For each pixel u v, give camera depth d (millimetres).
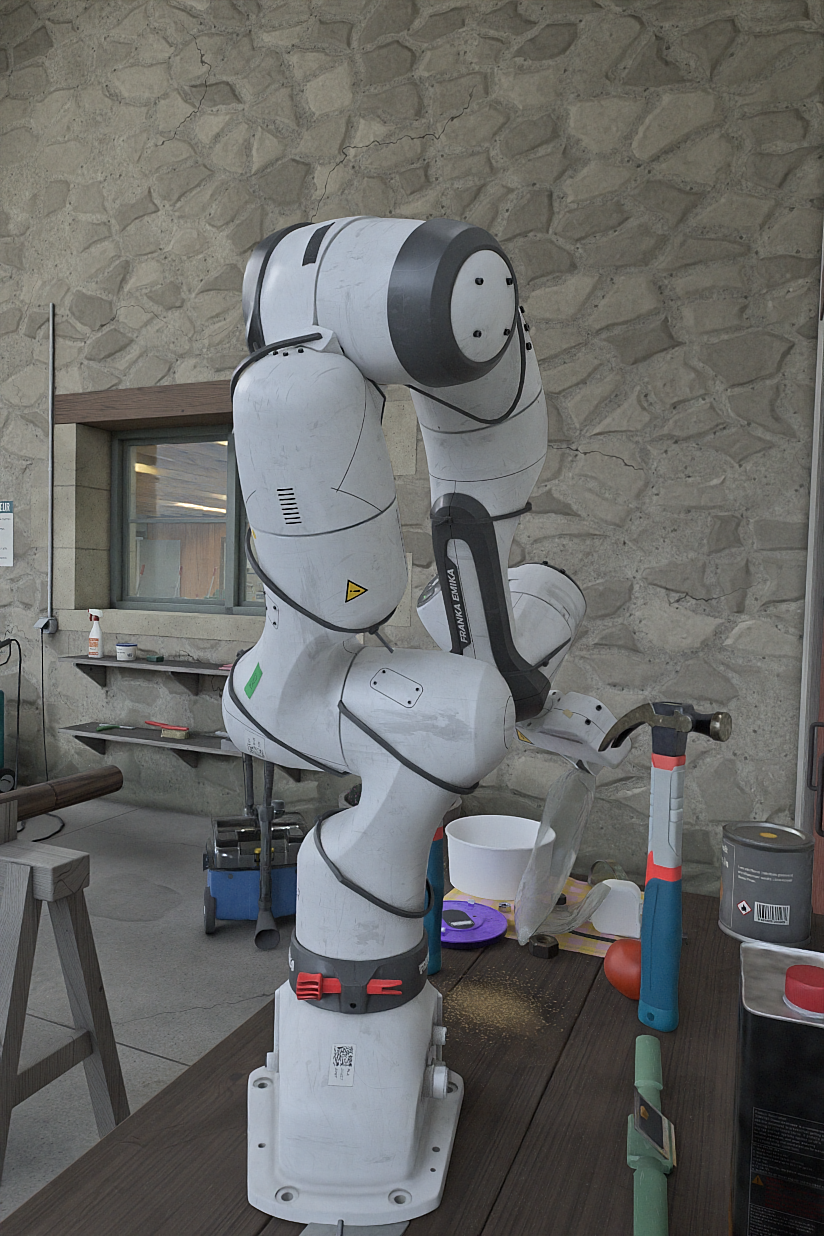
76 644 4866
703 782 3484
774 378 3328
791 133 3276
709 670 3461
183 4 4421
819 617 2795
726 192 3378
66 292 4813
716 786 3464
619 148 3541
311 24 4116
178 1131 663
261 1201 579
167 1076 2178
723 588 3429
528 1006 873
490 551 704
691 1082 746
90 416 4758
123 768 4752
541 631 807
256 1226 568
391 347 534
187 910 3257
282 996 705
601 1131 676
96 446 4965
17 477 5015
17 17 4899
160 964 2801
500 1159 640
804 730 2885
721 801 3458
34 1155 1870
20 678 4830
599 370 3604
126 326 4643
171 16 4454
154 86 4514
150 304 4571
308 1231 559
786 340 3306
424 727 633
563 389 3670
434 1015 705
